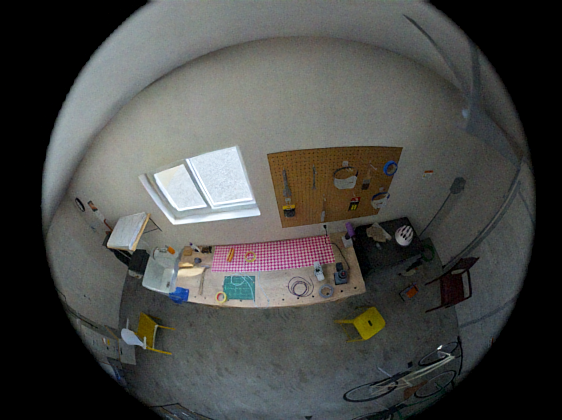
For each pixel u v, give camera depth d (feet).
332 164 2.970
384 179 3.327
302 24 0.858
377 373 2.862
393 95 1.927
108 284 4.330
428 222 5.499
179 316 5.275
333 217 4.216
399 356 3.126
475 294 2.313
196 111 1.996
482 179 2.746
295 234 4.804
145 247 5.186
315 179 3.220
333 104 2.165
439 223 5.884
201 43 0.854
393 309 4.901
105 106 0.665
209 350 4.234
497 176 1.744
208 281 4.040
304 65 1.673
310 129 2.497
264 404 2.311
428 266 5.788
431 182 3.589
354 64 1.608
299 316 5.501
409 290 4.797
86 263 2.809
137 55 0.329
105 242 3.305
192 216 4.203
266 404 2.317
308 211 3.942
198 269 4.326
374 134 2.564
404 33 0.477
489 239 2.293
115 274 5.390
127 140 1.907
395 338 3.877
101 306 2.699
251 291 3.818
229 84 1.786
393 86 1.793
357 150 2.750
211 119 2.162
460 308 3.052
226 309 5.804
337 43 1.353
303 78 1.836
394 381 1.807
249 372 3.634
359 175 3.207
